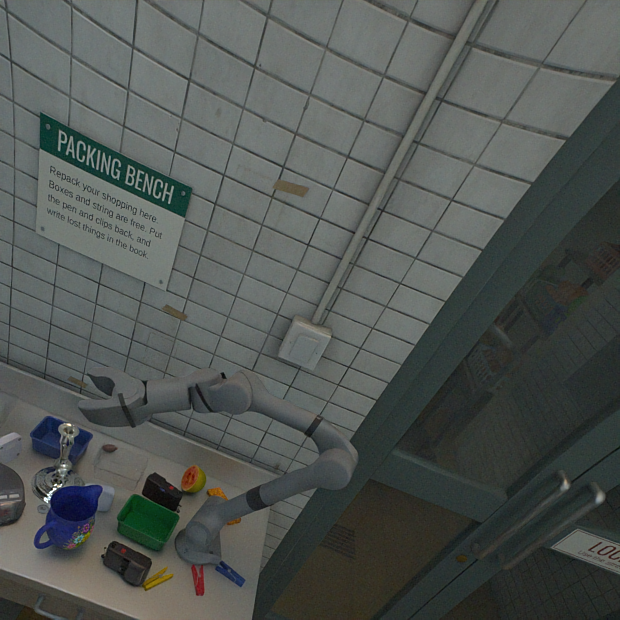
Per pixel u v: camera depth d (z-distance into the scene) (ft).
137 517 4.078
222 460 4.546
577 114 2.883
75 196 3.525
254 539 4.320
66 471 3.860
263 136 3.116
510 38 2.773
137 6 2.944
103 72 3.120
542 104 2.871
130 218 3.530
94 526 3.889
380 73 2.878
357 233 3.271
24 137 3.408
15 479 3.744
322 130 3.046
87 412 3.235
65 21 3.051
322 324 3.712
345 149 3.075
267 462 4.587
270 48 2.905
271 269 3.552
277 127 3.079
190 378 3.164
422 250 3.305
